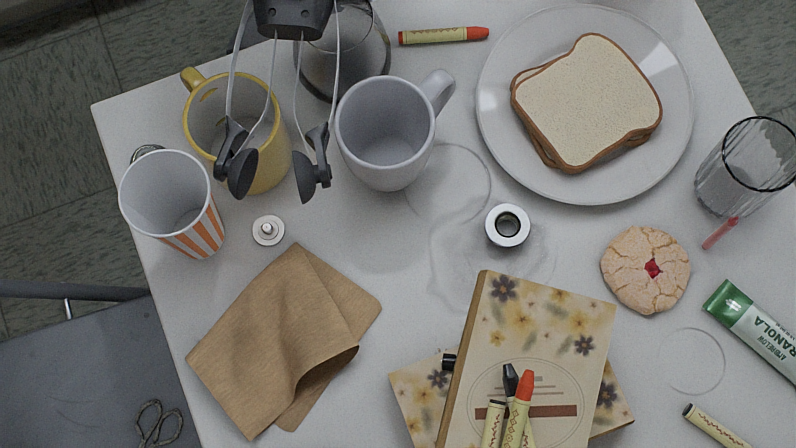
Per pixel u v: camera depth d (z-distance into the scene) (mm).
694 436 824
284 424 832
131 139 910
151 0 1779
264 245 875
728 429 825
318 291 842
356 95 819
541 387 747
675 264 847
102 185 1681
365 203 888
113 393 1138
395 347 850
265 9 735
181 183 828
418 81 920
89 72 1741
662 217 878
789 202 880
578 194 867
